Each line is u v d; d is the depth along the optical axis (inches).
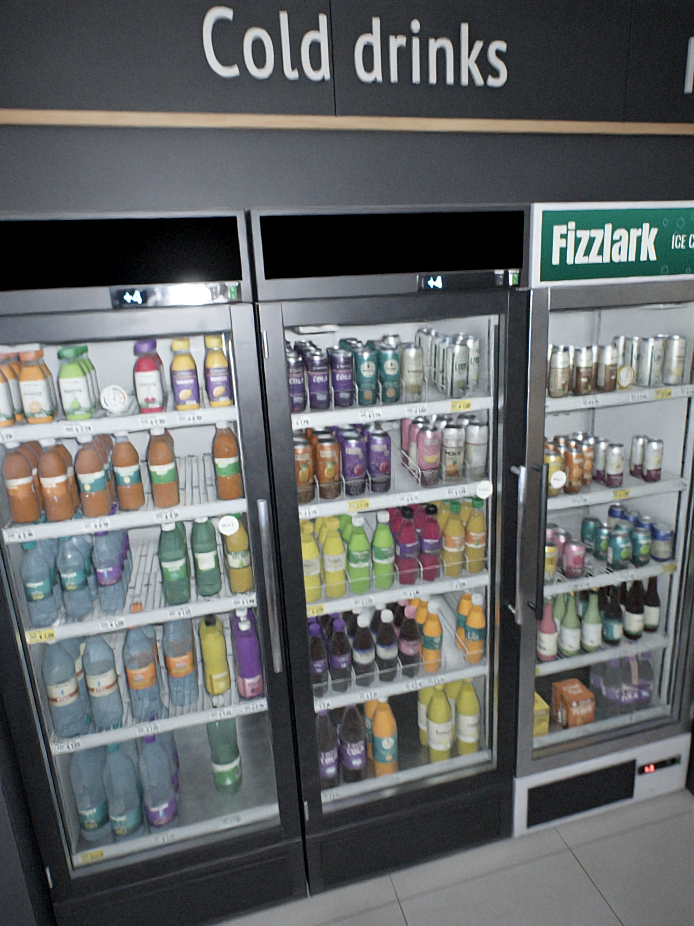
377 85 75.41
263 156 74.70
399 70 75.64
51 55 66.03
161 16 67.75
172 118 70.31
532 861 76.46
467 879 74.57
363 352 59.95
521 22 78.02
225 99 71.45
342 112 75.14
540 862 76.27
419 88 76.79
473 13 76.23
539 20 78.54
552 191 85.56
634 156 87.46
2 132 67.19
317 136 75.74
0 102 65.89
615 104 84.04
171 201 73.29
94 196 71.05
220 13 68.66
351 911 71.42
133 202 72.26
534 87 80.54
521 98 80.46
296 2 70.85
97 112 68.25
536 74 80.18
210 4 68.68
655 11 82.23
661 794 85.39
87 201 70.99
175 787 71.86
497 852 77.92
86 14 65.93
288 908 72.16
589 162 85.91
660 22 82.79
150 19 67.55
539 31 78.89
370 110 75.93
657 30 82.96
